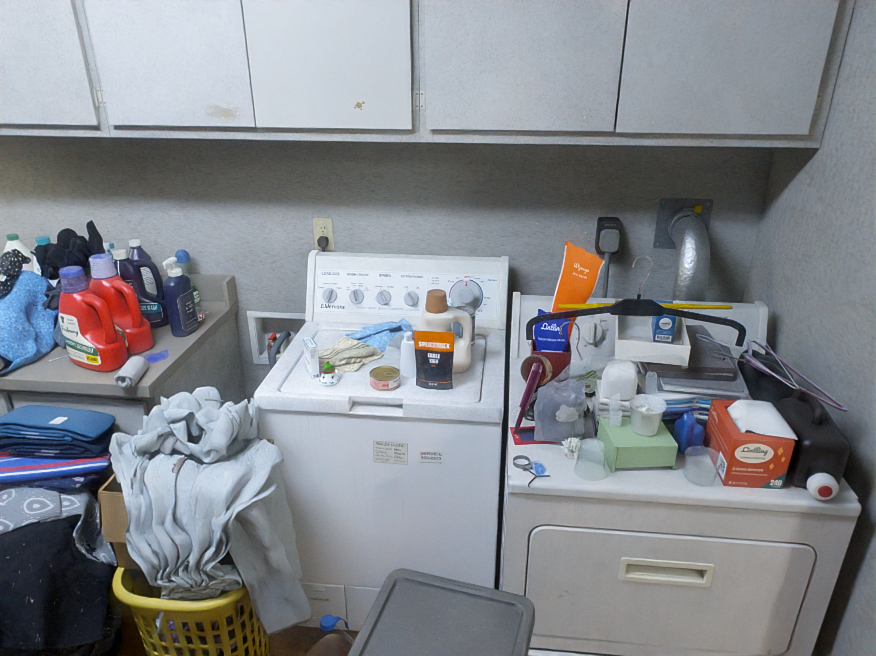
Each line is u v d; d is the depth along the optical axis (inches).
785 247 75.72
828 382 64.43
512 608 49.23
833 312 64.07
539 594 61.62
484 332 85.14
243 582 66.23
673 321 63.99
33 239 96.14
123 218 93.20
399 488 74.18
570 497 56.70
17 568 62.23
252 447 67.59
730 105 66.74
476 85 68.53
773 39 63.89
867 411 57.42
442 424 69.95
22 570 62.31
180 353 80.53
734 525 56.07
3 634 63.48
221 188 89.77
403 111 70.42
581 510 57.16
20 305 78.50
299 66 69.65
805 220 70.97
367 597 81.90
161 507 61.20
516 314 77.41
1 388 75.42
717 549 57.19
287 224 90.92
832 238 64.93
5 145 90.54
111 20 69.77
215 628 67.59
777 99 66.05
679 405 61.32
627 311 60.33
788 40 63.79
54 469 68.30
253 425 68.75
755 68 65.10
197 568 62.24
